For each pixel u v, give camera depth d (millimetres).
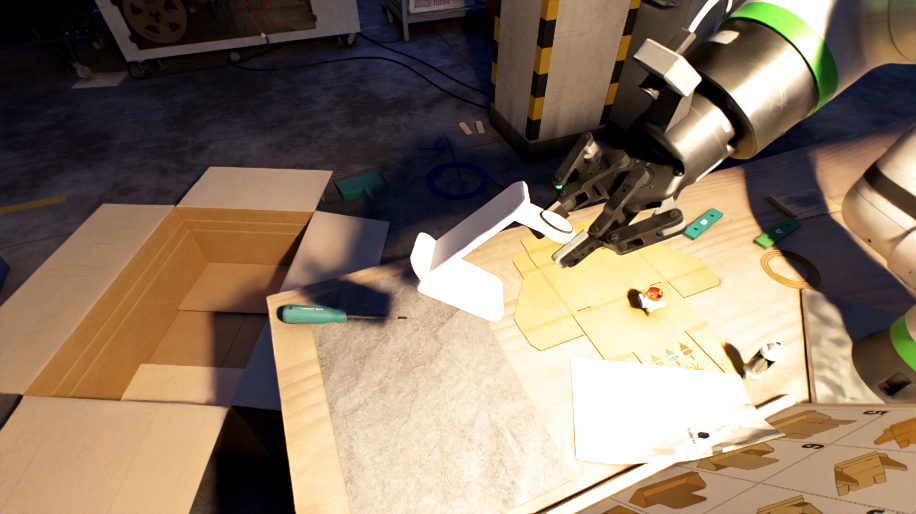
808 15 306
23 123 2757
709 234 892
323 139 2655
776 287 794
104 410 1117
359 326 724
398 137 2678
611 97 2394
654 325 730
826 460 433
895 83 3281
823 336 705
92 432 1083
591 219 922
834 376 655
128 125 2751
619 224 382
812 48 307
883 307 763
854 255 853
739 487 442
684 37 304
